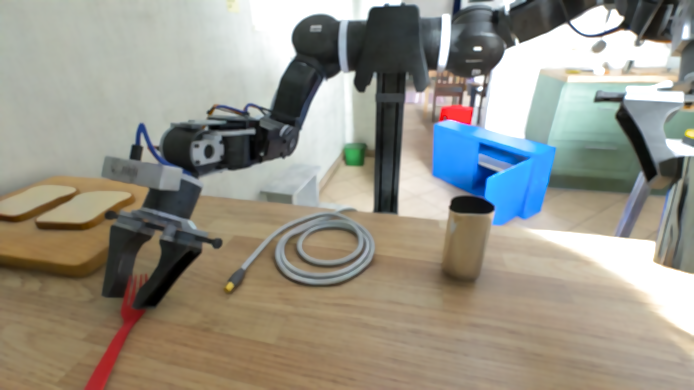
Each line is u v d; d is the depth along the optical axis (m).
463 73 0.609
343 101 3.255
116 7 0.810
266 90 1.628
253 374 0.286
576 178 2.523
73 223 0.473
